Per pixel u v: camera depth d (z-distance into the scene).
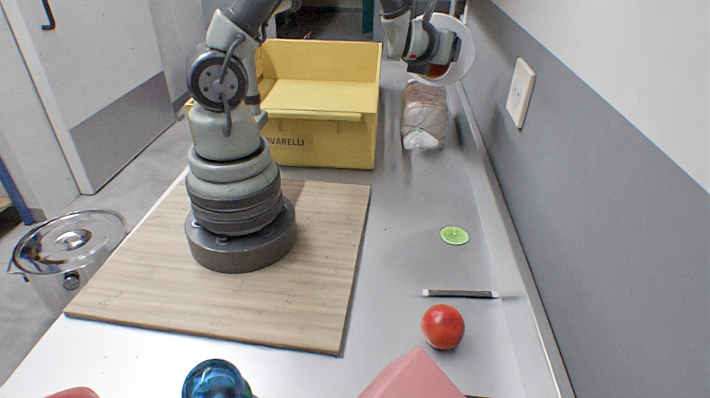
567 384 0.401
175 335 0.538
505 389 0.481
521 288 0.515
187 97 3.563
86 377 0.485
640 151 0.325
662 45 0.305
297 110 0.823
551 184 0.498
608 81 0.381
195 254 0.626
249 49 0.500
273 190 0.601
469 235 0.718
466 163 0.919
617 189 0.355
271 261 0.630
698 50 0.267
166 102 3.055
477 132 0.881
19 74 1.897
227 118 0.513
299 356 0.515
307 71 1.340
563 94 0.480
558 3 0.509
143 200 2.326
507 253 0.582
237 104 0.525
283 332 0.531
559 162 0.479
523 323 0.499
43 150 2.074
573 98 0.453
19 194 2.037
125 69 2.544
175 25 3.271
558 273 0.461
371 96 1.237
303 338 0.524
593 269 0.386
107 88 2.392
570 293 0.428
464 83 1.127
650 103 0.316
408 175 0.884
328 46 1.288
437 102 0.944
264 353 0.518
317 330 0.535
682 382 0.261
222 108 0.521
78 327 0.545
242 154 0.558
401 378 0.358
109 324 0.550
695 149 0.265
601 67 0.395
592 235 0.392
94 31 2.244
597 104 0.399
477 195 0.791
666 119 0.296
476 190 0.803
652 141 0.311
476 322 0.562
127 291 0.585
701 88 0.263
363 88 1.295
